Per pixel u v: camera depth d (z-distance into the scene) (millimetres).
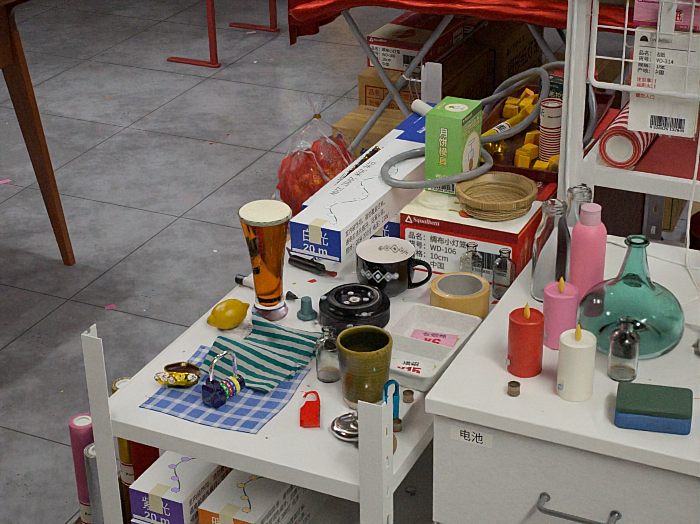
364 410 1807
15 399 3388
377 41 4625
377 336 2043
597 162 2306
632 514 1761
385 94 4597
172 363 2136
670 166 2283
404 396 2050
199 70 5609
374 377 1999
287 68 5609
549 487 1801
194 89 5403
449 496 1882
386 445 1834
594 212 1926
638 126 2186
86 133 4999
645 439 1712
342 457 1932
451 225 2370
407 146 2642
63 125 5077
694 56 2101
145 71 5612
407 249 2371
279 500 2139
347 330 2035
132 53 5827
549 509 1779
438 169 2454
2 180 4624
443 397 1808
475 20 4902
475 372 1863
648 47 2124
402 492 2335
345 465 1914
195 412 2041
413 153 2582
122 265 4035
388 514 1892
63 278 3968
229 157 4766
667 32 2084
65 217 4346
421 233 2404
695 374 1847
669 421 1712
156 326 3703
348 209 2386
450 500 1884
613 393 1809
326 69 5588
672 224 4142
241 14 6310
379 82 4588
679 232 4157
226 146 4858
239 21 6212
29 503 3006
